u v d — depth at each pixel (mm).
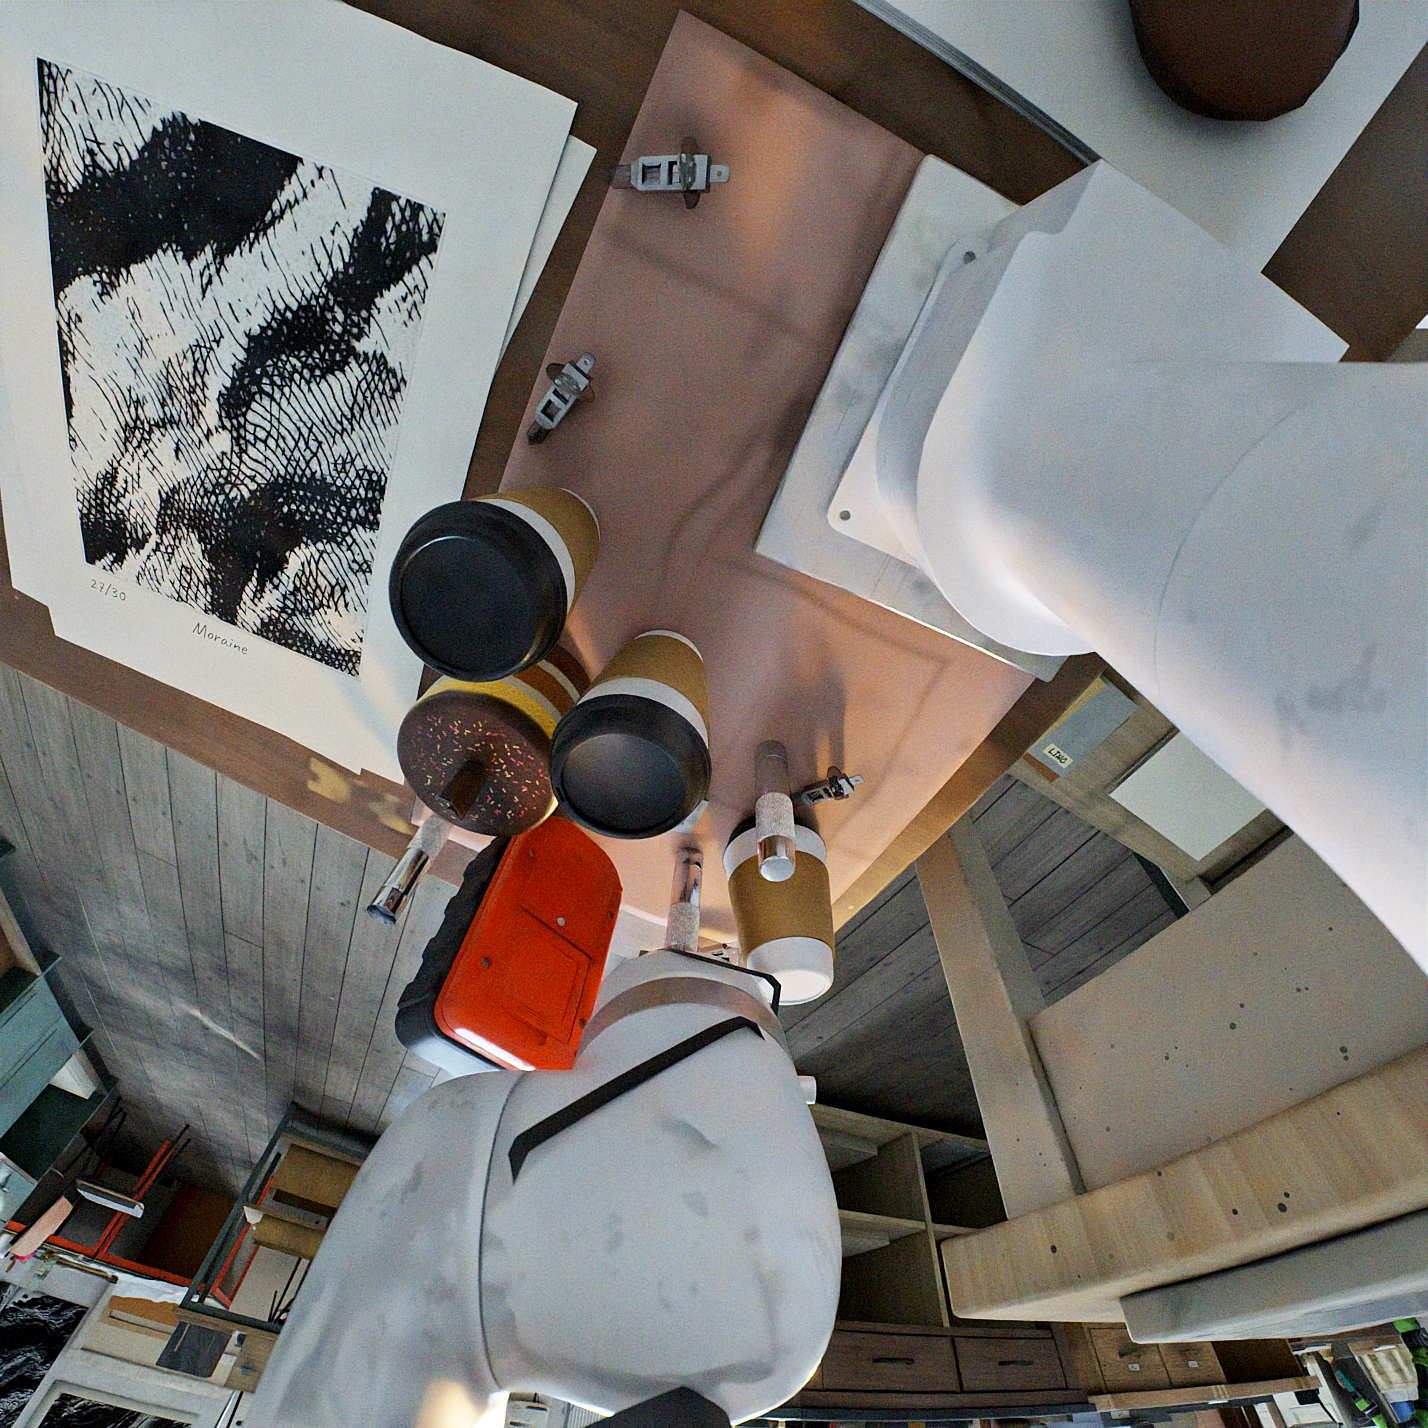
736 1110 125
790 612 298
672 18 168
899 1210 1665
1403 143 165
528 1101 129
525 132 187
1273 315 138
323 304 221
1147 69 157
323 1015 1845
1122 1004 308
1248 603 73
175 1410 3102
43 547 287
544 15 168
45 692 1124
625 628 307
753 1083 138
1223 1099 236
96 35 163
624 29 170
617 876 381
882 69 173
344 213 202
